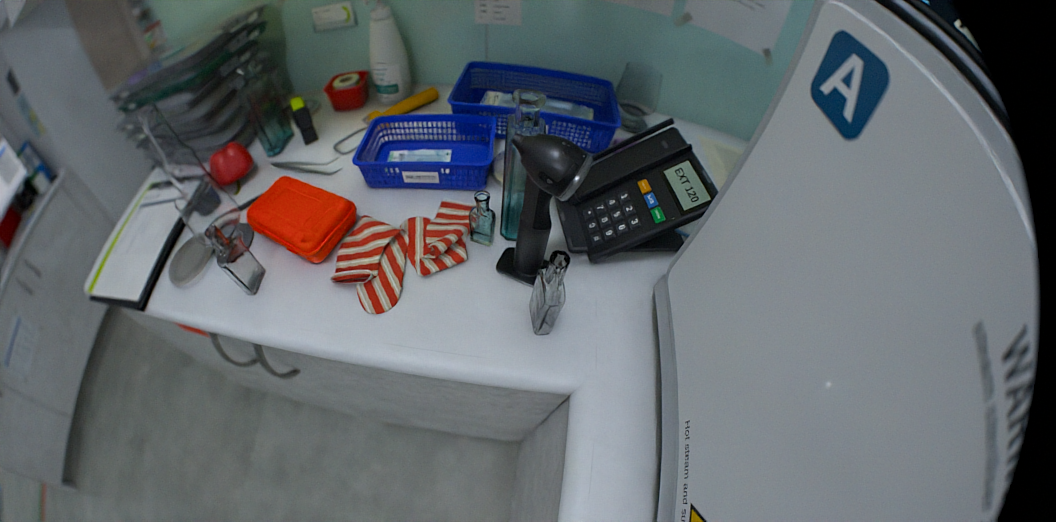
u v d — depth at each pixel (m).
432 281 0.421
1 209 0.455
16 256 0.598
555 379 0.364
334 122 0.599
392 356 0.380
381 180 0.479
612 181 0.415
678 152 0.364
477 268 0.429
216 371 1.275
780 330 0.151
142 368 1.269
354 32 0.544
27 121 0.487
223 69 0.437
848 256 0.098
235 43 0.412
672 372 0.308
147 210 0.497
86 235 1.084
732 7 0.346
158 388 1.225
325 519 1.020
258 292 0.421
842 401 0.094
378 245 0.434
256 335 0.397
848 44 0.063
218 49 0.472
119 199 1.239
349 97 0.581
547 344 0.381
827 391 0.105
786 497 0.113
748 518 0.137
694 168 0.352
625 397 0.350
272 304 0.412
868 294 0.085
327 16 0.503
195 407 1.194
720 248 0.226
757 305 0.176
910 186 0.053
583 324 0.391
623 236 0.394
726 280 0.216
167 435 1.123
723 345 0.211
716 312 0.226
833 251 0.109
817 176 0.117
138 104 0.404
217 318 0.404
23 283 0.669
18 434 0.548
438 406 0.654
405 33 0.546
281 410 1.206
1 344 0.513
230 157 0.476
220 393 1.229
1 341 0.514
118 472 0.999
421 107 0.606
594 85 0.593
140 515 0.920
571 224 0.442
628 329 0.386
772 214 0.161
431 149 0.537
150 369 1.268
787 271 0.148
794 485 0.111
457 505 1.055
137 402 1.183
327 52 0.584
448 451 1.143
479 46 0.561
